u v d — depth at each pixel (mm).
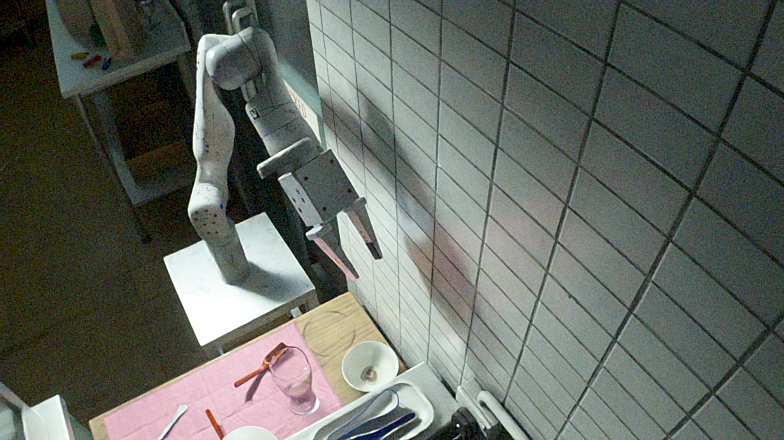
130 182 2351
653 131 364
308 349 1188
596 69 387
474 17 486
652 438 505
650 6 320
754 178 305
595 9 362
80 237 2433
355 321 1236
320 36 832
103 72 1811
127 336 2063
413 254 878
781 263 308
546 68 434
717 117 312
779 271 311
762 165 296
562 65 416
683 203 365
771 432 359
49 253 2370
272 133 781
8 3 3813
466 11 492
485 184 596
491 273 671
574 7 378
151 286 2230
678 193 366
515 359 711
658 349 450
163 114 2609
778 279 314
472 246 686
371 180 904
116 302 2176
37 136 3009
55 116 3139
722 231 343
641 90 358
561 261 530
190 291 1513
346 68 796
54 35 2066
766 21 255
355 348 1133
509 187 557
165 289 2219
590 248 482
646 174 387
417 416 932
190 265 1578
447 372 979
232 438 770
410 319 1037
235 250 1441
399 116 711
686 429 453
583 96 411
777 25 251
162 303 2170
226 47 751
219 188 1339
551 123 458
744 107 292
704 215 352
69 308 2156
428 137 666
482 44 494
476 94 538
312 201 794
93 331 2078
